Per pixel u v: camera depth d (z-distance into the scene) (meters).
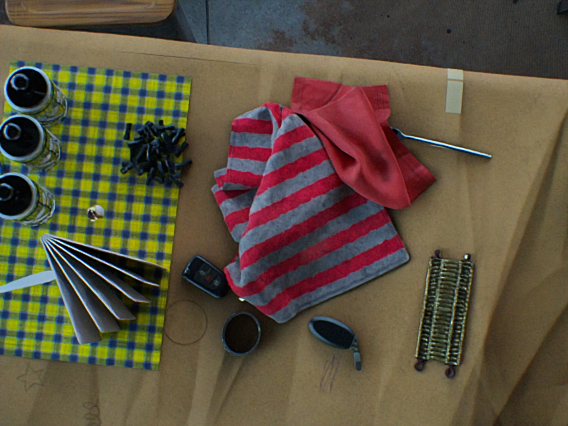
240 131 1.388
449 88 1.410
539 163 1.396
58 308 1.368
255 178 1.374
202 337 1.364
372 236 1.378
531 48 2.345
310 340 1.363
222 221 1.385
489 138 1.401
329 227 1.367
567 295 1.371
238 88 1.410
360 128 1.385
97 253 1.378
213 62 1.416
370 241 1.377
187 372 1.357
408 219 1.385
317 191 1.358
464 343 1.362
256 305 1.338
